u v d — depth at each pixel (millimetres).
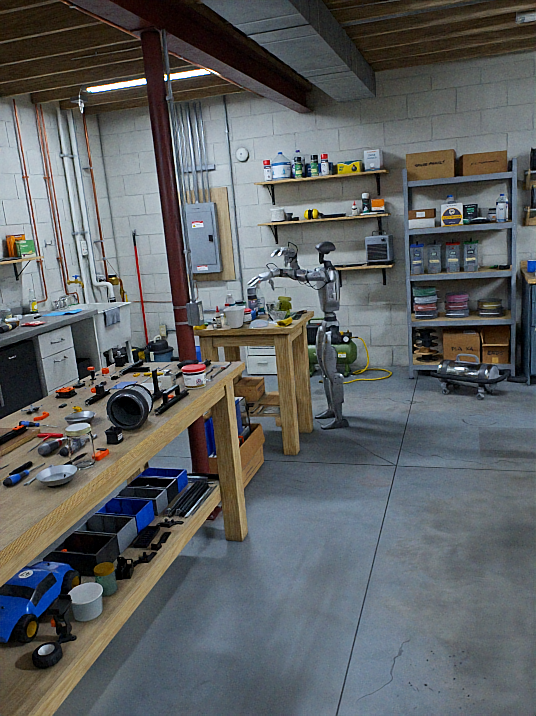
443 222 5199
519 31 4498
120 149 6287
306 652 2262
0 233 4943
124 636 2438
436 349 5865
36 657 1858
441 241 5607
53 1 2964
